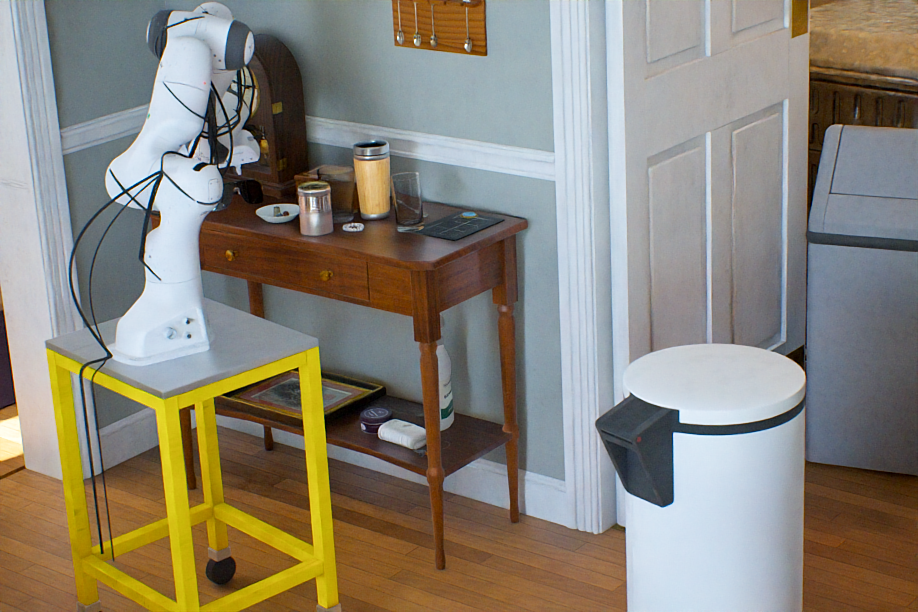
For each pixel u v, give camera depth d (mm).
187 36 3808
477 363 4640
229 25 3882
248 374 3787
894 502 4635
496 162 4404
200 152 4219
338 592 4335
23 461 5122
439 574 4395
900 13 5357
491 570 4401
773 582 3616
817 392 4772
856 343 4687
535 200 4377
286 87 4583
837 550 4413
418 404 4727
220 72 4062
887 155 4629
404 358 4788
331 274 4327
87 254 4881
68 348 3904
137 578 4448
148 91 4950
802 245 4978
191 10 4892
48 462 5005
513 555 4467
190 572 3795
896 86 5060
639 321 4412
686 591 3609
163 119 3769
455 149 4464
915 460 4725
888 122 5089
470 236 4273
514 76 4309
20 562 4555
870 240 4580
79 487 4058
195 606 3823
